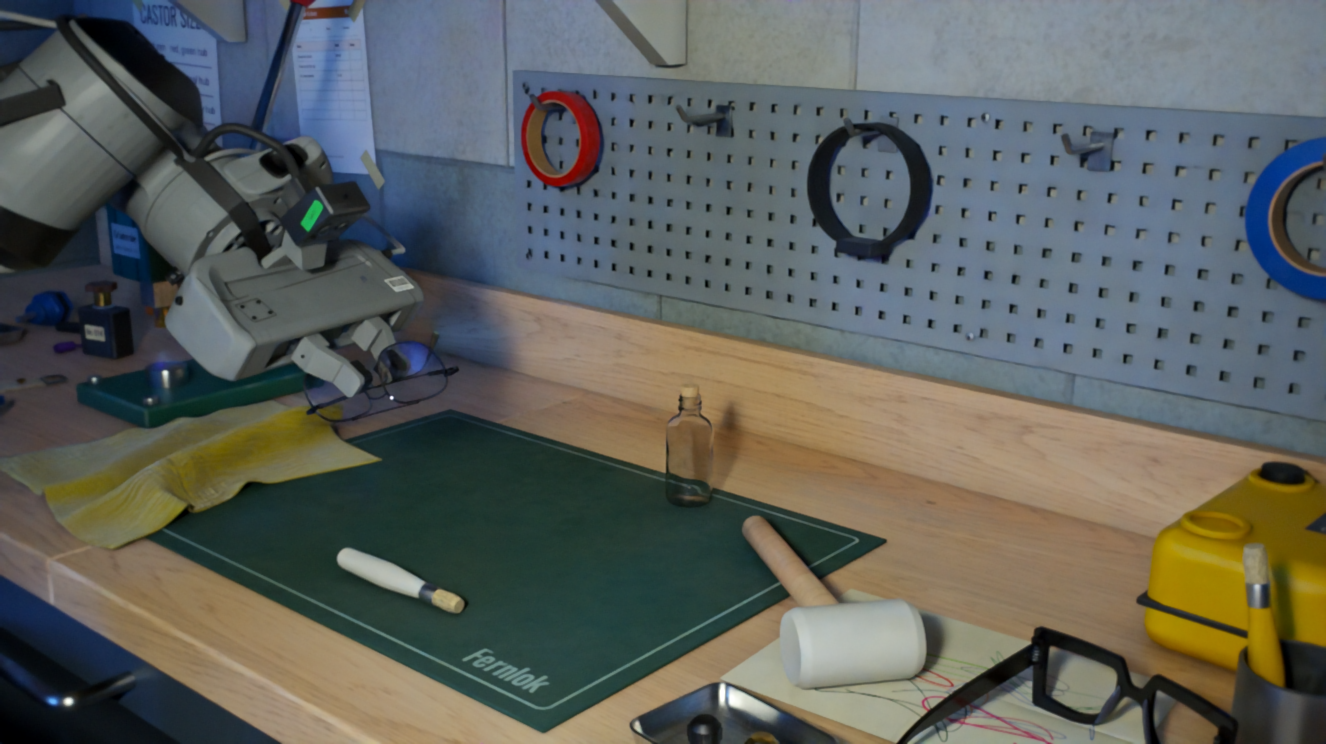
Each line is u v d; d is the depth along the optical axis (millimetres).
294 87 1731
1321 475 981
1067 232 1076
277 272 924
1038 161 1080
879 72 1175
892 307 1196
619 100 1355
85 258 2137
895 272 1186
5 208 837
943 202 1142
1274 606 825
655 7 1258
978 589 979
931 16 1132
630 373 1414
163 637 917
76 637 1095
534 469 1209
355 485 1166
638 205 1367
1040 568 1016
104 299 1563
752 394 1312
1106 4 1035
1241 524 872
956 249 1143
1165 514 1064
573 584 974
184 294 860
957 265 1145
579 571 996
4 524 1083
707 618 923
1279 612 823
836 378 1243
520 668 853
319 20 1664
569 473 1200
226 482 1165
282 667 858
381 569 956
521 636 895
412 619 918
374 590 962
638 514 1106
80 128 845
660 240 1357
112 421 1344
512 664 858
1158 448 1056
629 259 1390
